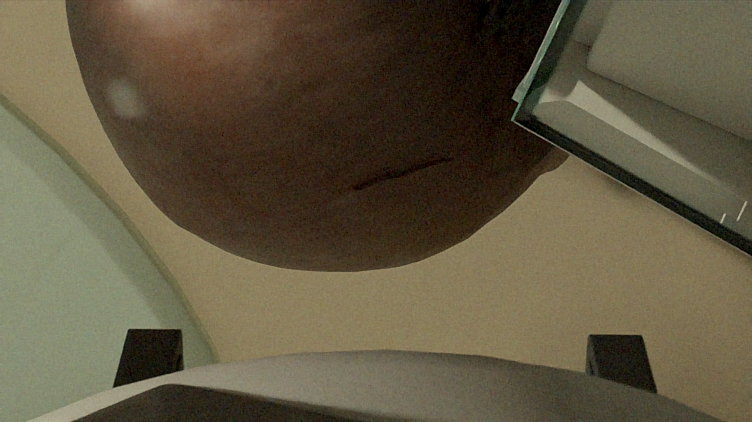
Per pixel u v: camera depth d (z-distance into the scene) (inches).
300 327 14.55
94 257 14.75
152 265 14.71
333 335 14.41
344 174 8.79
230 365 4.25
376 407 3.91
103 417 3.96
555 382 4.15
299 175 8.80
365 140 8.70
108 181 14.49
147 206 14.46
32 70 14.02
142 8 8.73
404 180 8.84
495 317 13.33
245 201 8.99
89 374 15.84
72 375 15.95
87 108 14.01
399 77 8.61
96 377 15.82
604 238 12.26
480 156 9.04
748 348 12.29
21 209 14.76
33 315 15.61
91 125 14.12
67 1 9.38
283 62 8.53
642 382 5.22
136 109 8.97
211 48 8.59
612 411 4.05
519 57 8.98
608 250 12.32
